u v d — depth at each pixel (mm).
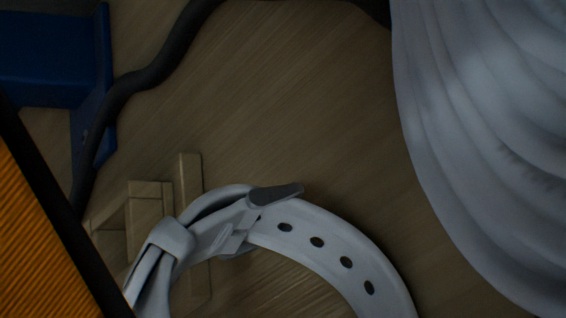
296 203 400
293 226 407
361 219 427
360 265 406
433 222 391
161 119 578
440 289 386
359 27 433
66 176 689
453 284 381
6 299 67
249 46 504
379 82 421
